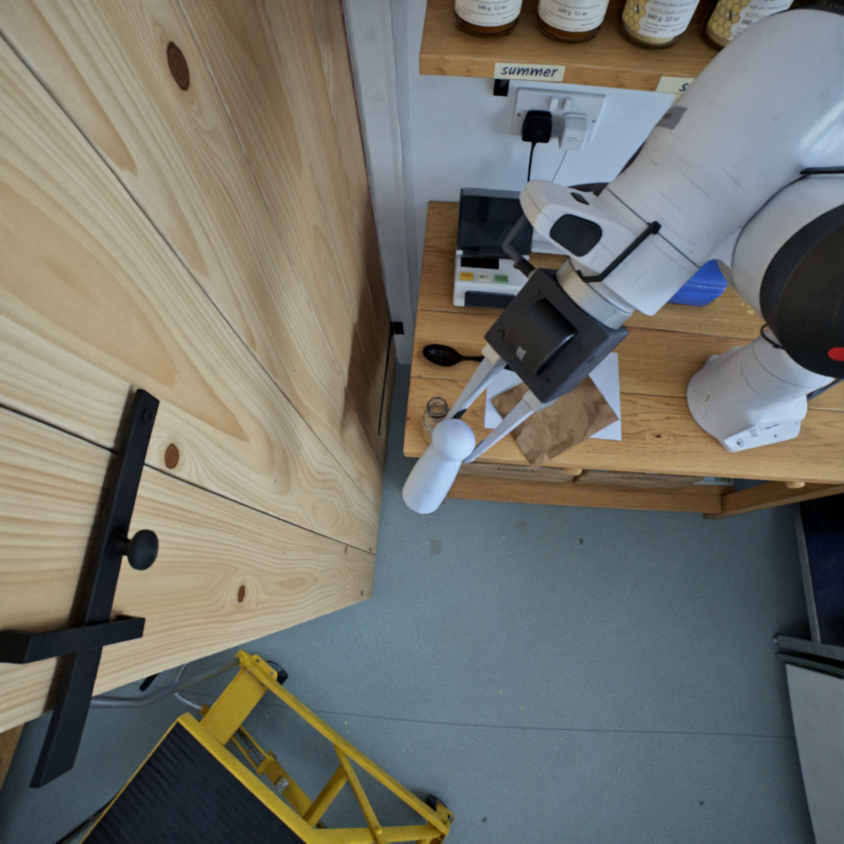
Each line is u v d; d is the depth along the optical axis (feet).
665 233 0.877
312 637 4.586
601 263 0.942
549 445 2.507
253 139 1.222
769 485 3.897
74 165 0.638
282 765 4.186
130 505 0.791
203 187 1.002
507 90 2.242
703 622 4.601
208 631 1.180
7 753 3.791
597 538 4.903
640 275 0.937
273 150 1.369
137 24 0.737
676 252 0.896
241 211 1.209
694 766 4.163
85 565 0.724
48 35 0.584
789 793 4.086
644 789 4.106
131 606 0.850
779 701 4.339
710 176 0.801
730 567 4.780
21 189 0.561
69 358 0.666
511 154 2.653
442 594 4.730
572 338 1.075
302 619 2.117
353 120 2.343
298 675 4.464
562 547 4.876
